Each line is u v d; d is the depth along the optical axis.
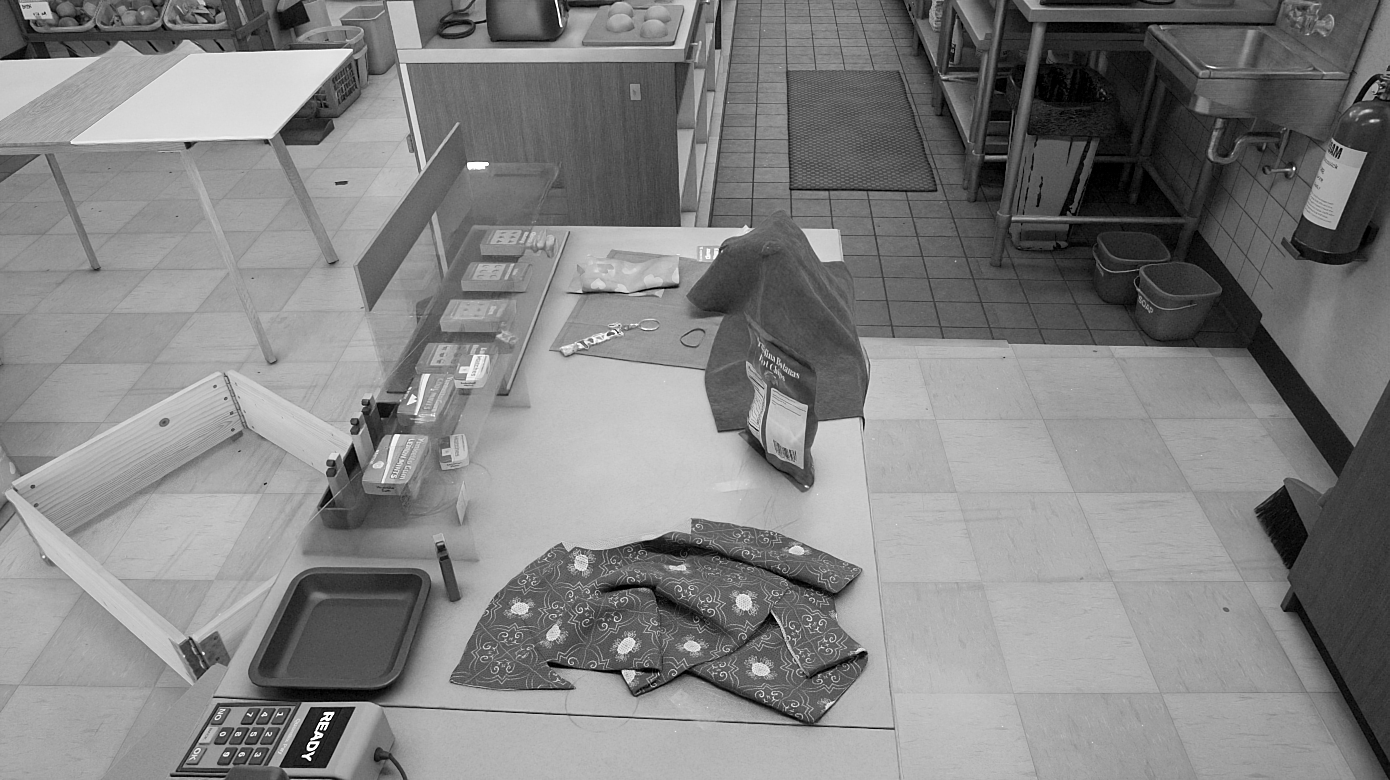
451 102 2.624
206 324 3.171
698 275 1.517
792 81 4.966
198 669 1.872
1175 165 3.482
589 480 1.132
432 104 2.631
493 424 1.223
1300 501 2.184
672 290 1.481
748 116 4.594
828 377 1.285
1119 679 1.966
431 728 0.864
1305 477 2.448
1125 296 3.119
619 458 1.163
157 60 3.031
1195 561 2.224
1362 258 2.350
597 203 2.783
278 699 0.893
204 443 2.566
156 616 1.862
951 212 3.717
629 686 0.889
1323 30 2.491
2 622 2.150
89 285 3.405
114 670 2.037
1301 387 2.628
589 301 1.459
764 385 1.089
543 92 2.590
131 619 1.994
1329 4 2.486
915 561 2.246
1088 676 1.974
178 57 3.050
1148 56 3.746
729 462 1.153
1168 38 2.674
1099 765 1.810
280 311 3.227
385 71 5.249
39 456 2.618
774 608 0.939
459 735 0.858
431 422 1.121
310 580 0.988
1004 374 2.842
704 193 3.903
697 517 1.078
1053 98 3.443
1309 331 2.599
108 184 4.127
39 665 2.051
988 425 2.649
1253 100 2.479
